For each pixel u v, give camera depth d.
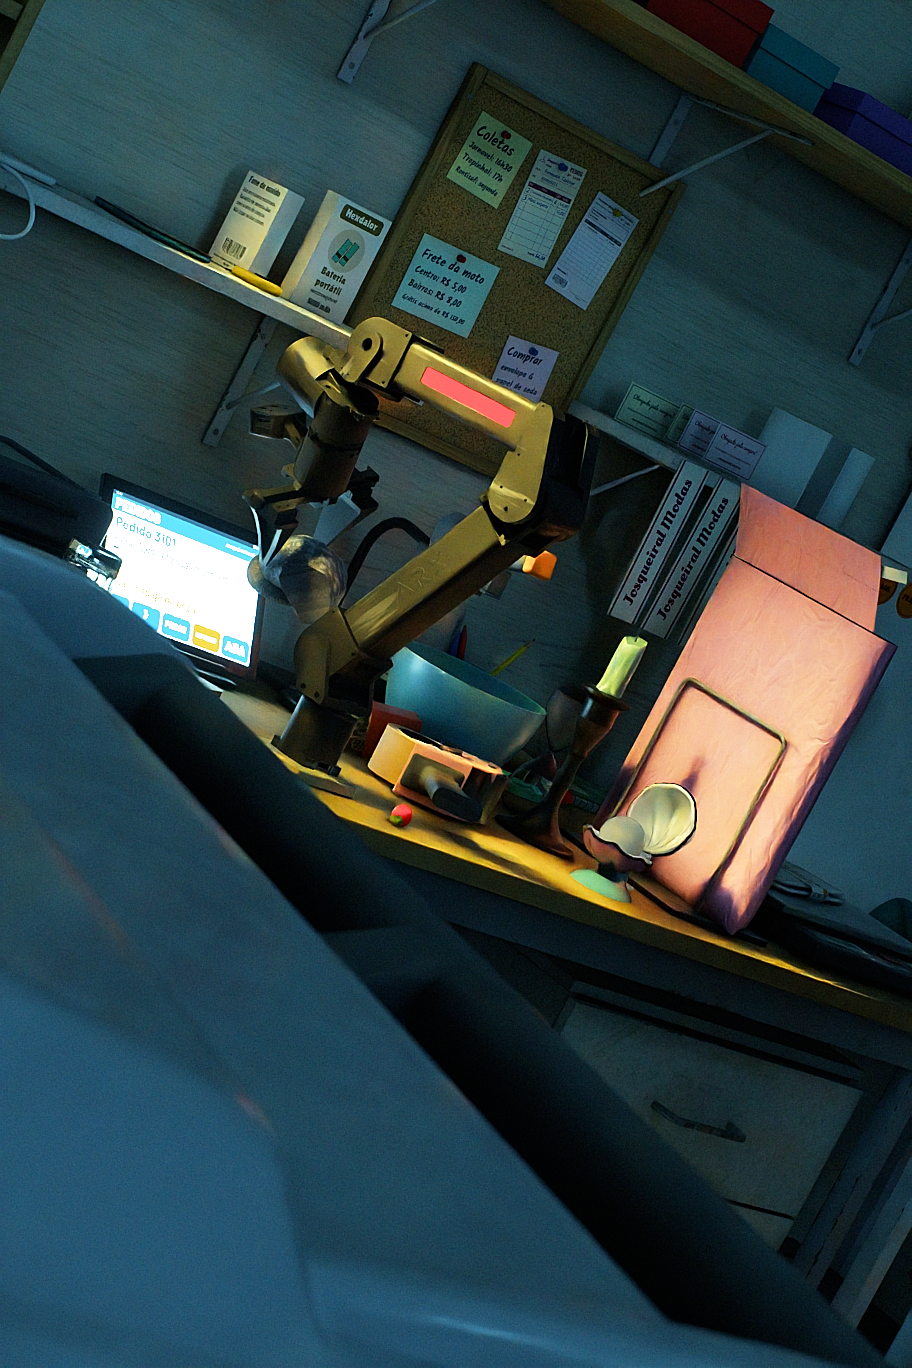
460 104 3.387
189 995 0.803
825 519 3.812
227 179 3.275
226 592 3.277
